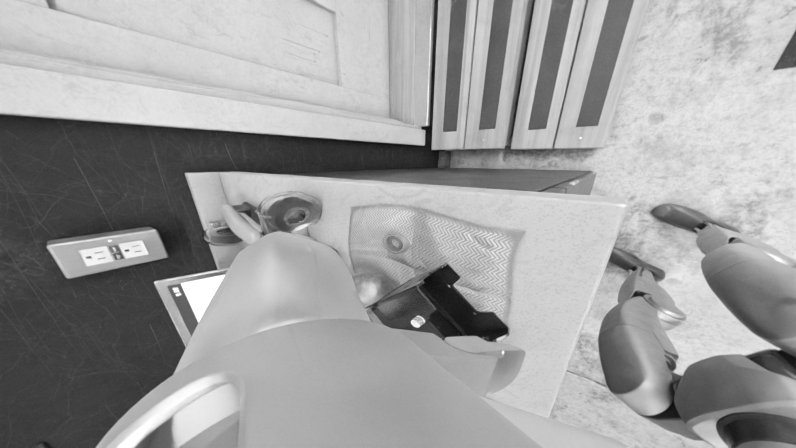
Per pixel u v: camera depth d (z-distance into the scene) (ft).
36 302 1.286
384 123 2.768
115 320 1.529
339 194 1.056
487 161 3.550
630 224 2.875
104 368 1.547
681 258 2.723
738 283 1.169
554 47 2.528
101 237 1.298
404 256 0.952
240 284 0.227
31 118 1.142
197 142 1.606
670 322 1.924
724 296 1.193
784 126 2.092
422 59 2.967
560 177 1.754
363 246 1.069
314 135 2.120
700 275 2.681
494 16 2.488
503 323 0.786
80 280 1.380
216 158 1.703
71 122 1.226
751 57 2.074
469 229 0.758
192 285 1.400
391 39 3.105
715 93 2.237
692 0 2.146
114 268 1.359
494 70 2.638
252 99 1.768
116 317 1.529
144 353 1.679
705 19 2.140
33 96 1.094
